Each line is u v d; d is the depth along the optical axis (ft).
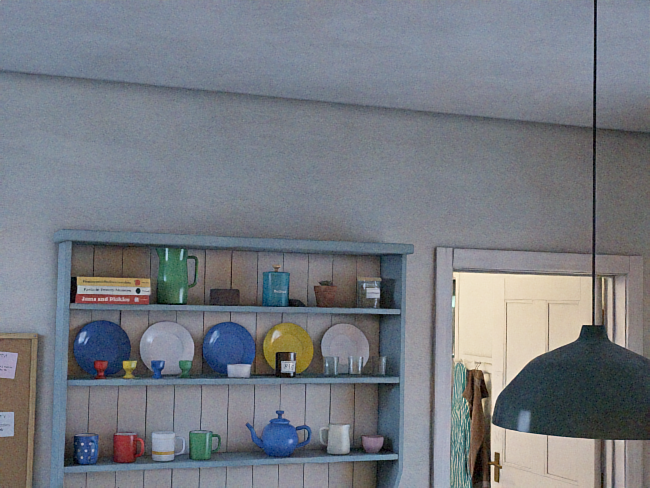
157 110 12.481
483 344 19.993
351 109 13.421
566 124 14.569
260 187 12.915
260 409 12.657
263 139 12.959
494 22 9.366
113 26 9.784
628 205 14.956
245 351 12.537
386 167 13.566
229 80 12.100
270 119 13.006
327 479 12.935
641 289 14.883
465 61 10.900
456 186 13.935
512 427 6.298
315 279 13.001
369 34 9.879
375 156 13.515
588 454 15.268
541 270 14.341
